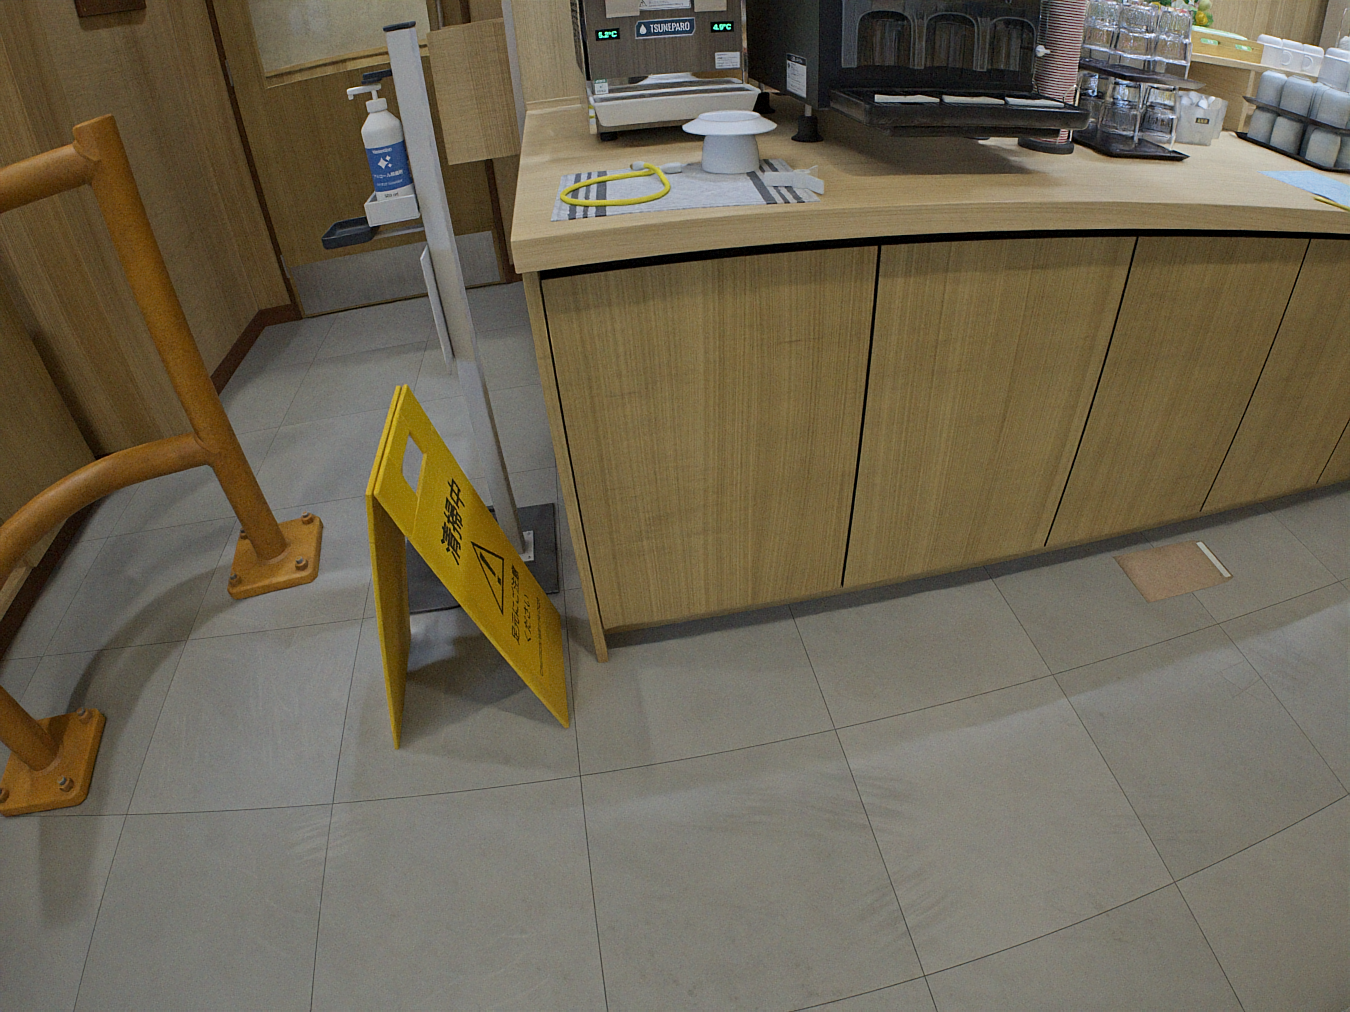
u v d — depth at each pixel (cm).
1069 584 144.8
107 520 179.2
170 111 202.1
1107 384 115.9
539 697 118.2
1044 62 105.7
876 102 91.2
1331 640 124.0
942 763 115.1
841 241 96.9
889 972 88.7
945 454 119.1
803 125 115.6
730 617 144.4
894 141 117.0
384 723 126.6
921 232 89.9
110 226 104.9
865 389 108.9
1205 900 89.0
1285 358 120.3
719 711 127.0
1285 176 113.1
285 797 113.6
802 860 103.8
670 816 111.2
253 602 152.2
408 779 117.3
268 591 154.1
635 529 117.3
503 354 238.8
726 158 97.7
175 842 104.9
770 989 88.3
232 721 126.2
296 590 155.0
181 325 122.0
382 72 96.7
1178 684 121.6
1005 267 98.4
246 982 87.1
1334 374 126.2
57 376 174.5
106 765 116.4
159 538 171.8
